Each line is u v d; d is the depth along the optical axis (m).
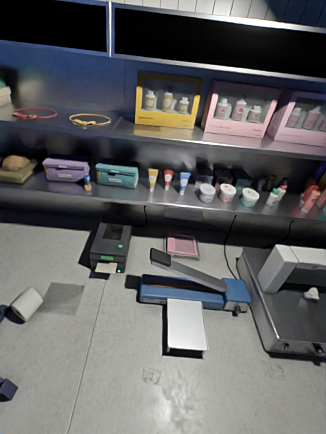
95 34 0.480
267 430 0.518
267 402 0.561
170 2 0.639
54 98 0.779
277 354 0.656
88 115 0.722
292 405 0.561
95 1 0.449
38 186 0.751
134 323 0.689
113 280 0.807
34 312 0.686
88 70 0.726
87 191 0.753
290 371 0.623
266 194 0.860
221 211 0.746
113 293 0.765
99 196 0.738
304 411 0.554
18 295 0.726
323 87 0.725
